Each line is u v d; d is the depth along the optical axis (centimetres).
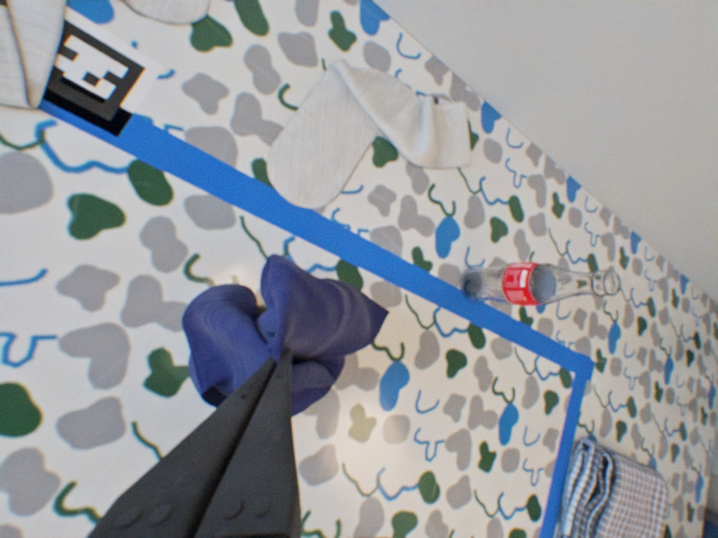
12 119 22.6
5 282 22.2
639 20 28.2
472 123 41.4
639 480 43.5
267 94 30.3
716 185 41.5
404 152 36.0
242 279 28.8
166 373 26.0
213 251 27.8
